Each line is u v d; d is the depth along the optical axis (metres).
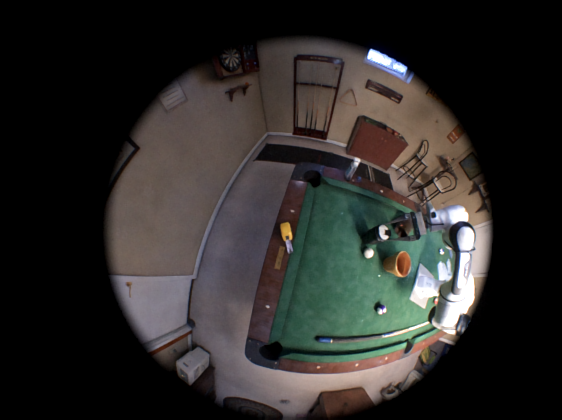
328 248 0.561
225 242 1.301
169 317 0.595
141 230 0.388
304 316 0.453
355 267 0.532
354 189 0.634
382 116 1.053
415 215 0.292
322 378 0.716
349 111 1.222
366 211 0.637
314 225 0.596
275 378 0.707
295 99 1.210
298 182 0.629
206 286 1.102
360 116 1.237
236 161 1.493
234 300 1.085
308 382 0.689
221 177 1.304
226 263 1.220
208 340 0.832
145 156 0.270
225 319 0.988
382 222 0.619
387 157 1.554
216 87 0.455
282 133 1.997
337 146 1.986
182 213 0.832
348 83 0.749
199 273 1.146
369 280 0.510
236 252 1.270
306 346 0.394
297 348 0.389
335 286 0.502
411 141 1.159
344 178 0.657
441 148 0.815
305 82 0.886
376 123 1.150
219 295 1.085
